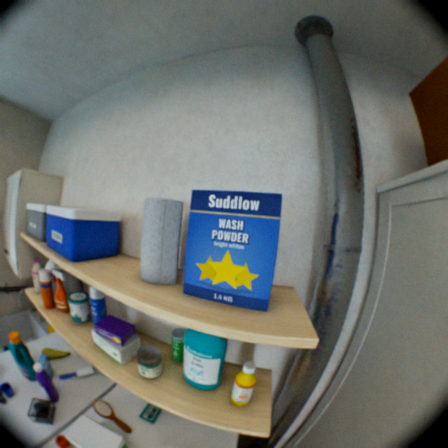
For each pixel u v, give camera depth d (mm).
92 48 458
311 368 313
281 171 492
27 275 612
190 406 295
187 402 308
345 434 155
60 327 451
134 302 301
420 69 252
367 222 410
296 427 388
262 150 510
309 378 309
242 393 305
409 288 216
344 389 289
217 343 372
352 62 406
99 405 376
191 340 383
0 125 562
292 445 318
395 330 216
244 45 531
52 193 788
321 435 231
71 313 521
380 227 367
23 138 811
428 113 183
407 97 335
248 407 299
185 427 395
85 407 340
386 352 212
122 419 358
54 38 303
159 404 284
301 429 352
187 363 386
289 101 488
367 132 408
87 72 614
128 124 680
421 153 334
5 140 649
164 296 343
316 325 337
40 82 539
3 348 480
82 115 837
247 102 529
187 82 604
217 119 556
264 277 319
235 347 503
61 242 437
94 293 534
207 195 365
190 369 377
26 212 621
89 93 808
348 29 294
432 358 87
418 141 336
